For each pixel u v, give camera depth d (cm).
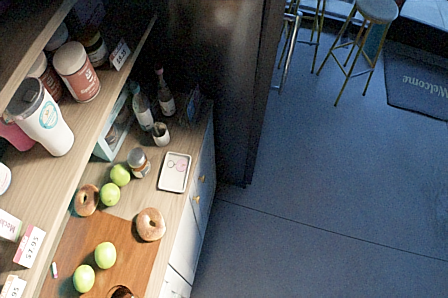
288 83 232.7
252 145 140.4
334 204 185.9
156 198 93.1
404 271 165.2
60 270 81.8
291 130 212.0
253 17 82.5
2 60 39.8
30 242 50.4
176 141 102.9
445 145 206.5
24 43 41.3
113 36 79.1
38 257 51.5
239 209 184.4
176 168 97.2
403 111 220.9
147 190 94.3
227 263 169.3
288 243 174.6
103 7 81.8
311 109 220.8
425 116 218.9
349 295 160.2
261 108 115.3
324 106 222.2
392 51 252.4
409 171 196.5
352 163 199.5
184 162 98.2
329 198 187.8
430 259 167.8
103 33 79.8
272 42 87.8
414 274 164.1
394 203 185.6
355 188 190.9
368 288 161.6
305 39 256.8
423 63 245.2
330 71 239.1
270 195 188.8
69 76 60.4
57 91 66.4
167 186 94.5
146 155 100.3
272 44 88.4
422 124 215.3
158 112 108.7
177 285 111.0
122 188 94.6
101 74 72.5
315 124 214.5
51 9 45.0
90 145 63.3
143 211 88.0
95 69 73.4
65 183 58.6
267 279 165.2
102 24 81.7
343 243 174.2
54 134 55.2
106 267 79.3
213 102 112.2
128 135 104.1
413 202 185.7
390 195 188.3
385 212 182.9
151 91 113.4
